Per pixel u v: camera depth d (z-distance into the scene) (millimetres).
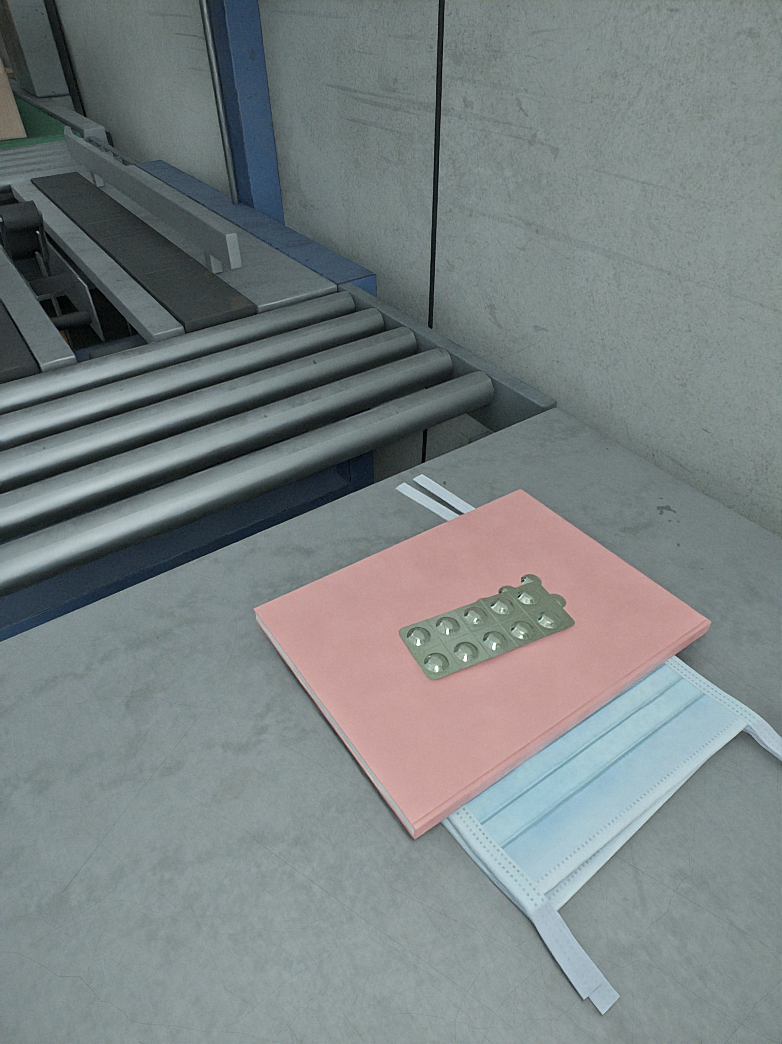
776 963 290
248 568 487
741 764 362
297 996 285
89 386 745
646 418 768
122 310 903
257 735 382
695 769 352
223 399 693
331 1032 275
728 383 665
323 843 334
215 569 487
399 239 1040
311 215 1245
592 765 350
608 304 752
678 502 534
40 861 330
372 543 505
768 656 416
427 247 989
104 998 286
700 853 327
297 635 400
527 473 568
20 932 306
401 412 656
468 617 407
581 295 780
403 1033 274
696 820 339
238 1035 275
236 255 867
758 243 590
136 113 1857
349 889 317
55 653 430
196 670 418
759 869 320
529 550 464
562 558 458
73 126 1825
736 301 627
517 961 293
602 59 648
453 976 289
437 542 470
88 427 641
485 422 750
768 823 337
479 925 304
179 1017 280
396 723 353
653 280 692
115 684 411
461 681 375
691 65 581
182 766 368
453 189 894
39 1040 275
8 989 289
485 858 313
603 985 281
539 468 574
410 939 301
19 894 319
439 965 293
